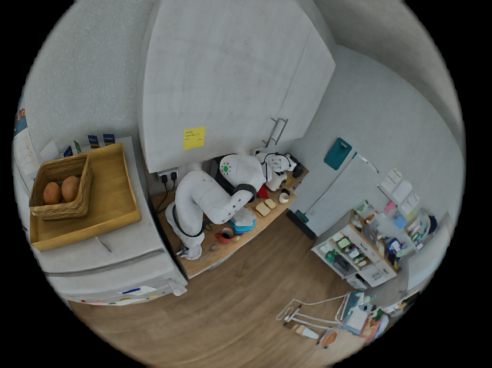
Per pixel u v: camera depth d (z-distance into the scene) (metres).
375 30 0.391
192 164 0.960
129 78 0.394
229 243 0.780
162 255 0.233
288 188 1.472
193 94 0.337
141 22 0.264
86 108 0.312
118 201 0.277
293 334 0.581
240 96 0.446
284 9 0.277
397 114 0.841
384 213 1.087
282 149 1.953
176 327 0.530
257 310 0.907
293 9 0.288
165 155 0.395
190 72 0.290
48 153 0.158
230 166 0.392
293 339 0.507
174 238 0.693
